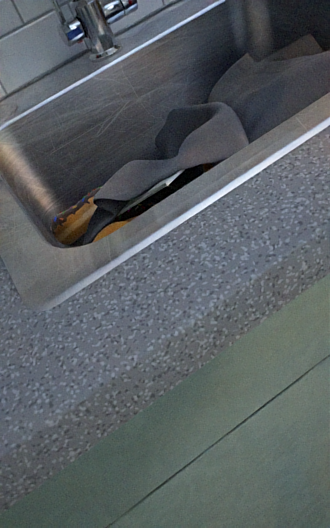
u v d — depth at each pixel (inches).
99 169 30.16
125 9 28.34
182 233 14.44
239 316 12.52
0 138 26.73
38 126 27.56
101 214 25.03
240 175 15.29
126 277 13.87
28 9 29.07
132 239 14.81
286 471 20.83
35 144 27.88
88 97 28.15
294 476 21.38
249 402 17.25
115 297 13.42
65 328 13.22
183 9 30.68
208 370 15.40
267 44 30.61
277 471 20.45
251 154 16.03
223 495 19.26
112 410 11.87
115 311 13.02
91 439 11.97
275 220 13.42
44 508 14.67
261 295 12.56
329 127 15.77
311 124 15.96
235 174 15.41
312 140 15.57
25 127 27.27
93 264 14.59
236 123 21.25
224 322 12.35
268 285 12.51
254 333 15.66
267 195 14.34
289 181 14.46
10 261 16.31
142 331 12.15
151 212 15.62
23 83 30.75
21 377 12.46
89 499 15.48
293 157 15.26
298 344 17.08
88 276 14.28
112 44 28.72
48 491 14.43
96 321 12.99
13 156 27.40
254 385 16.93
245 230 13.55
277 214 13.57
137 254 14.46
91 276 14.27
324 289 16.37
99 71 27.91
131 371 11.58
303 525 24.17
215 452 17.65
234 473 18.91
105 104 28.75
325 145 15.13
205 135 21.39
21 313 14.36
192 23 29.14
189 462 17.34
